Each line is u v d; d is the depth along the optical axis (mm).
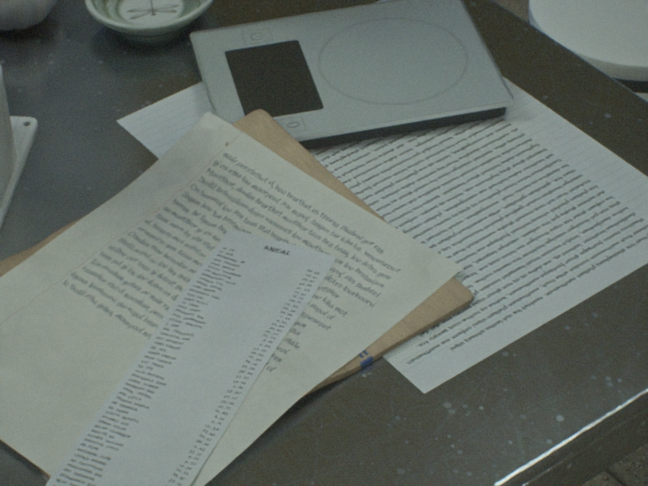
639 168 1208
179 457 1024
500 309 1112
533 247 1153
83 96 1293
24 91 1301
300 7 1366
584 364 1074
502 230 1166
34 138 1257
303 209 1174
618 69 2040
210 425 1041
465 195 1194
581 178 1202
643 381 1061
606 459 1064
